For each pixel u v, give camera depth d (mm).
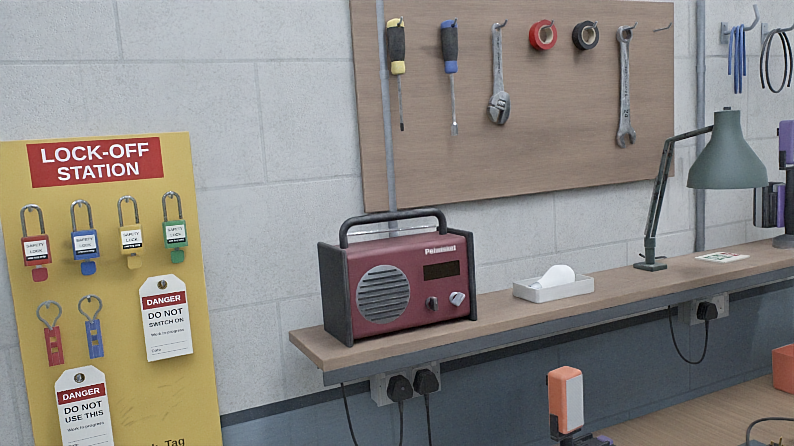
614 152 1546
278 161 1210
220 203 1171
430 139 1325
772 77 1798
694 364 1773
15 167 1015
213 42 1138
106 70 1069
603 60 1504
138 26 1083
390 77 1272
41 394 1063
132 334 1116
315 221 1254
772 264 1504
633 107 1559
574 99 1478
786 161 1615
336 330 1123
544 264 1511
